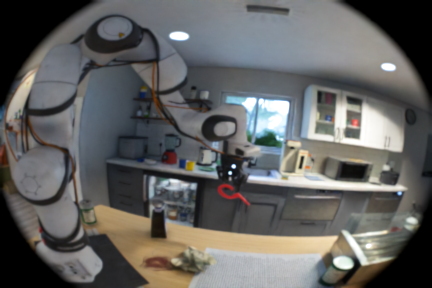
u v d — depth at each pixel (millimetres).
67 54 229
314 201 1710
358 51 1069
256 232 1846
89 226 607
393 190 1514
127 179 1974
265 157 2325
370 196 1603
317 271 445
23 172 176
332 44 1113
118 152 2208
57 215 260
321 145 2201
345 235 503
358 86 1993
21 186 174
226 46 1576
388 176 1635
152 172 1837
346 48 1098
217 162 2318
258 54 1699
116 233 613
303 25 942
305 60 1627
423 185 1928
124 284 306
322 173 2240
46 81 219
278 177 1890
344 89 2055
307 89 2003
